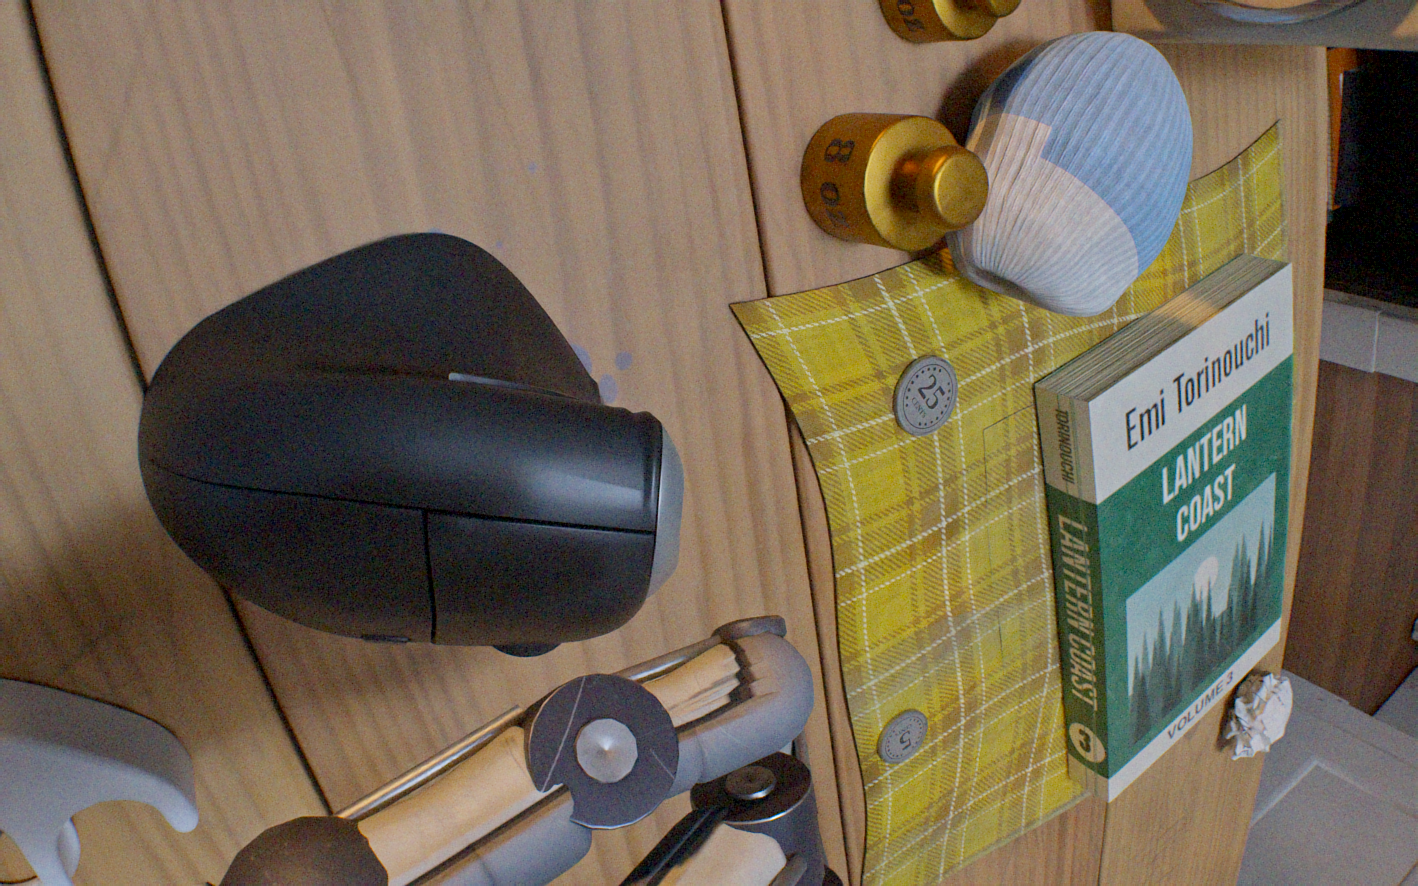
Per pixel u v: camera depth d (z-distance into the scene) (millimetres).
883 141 226
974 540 317
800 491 279
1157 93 232
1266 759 1894
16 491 176
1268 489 369
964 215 223
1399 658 2745
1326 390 1930
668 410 248
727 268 245
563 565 179
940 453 298
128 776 178
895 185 230
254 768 218
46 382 174
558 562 178
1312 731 1933
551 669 252
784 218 250
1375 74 1342
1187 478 332
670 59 222
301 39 182
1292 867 1630
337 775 229
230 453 168
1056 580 344
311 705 221
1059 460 314
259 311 186
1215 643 381
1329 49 1268
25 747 166
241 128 181
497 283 208
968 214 224
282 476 167
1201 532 348
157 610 197
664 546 185
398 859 77
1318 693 2086
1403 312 1543
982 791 362
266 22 178
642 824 282
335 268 193
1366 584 2374
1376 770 1779
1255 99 340
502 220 214
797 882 97
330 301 190
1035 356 308
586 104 216
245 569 175
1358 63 1307
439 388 173
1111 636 334
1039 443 321
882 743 319
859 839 336
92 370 179
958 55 263
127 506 189
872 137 227
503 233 215
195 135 177
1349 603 2339
